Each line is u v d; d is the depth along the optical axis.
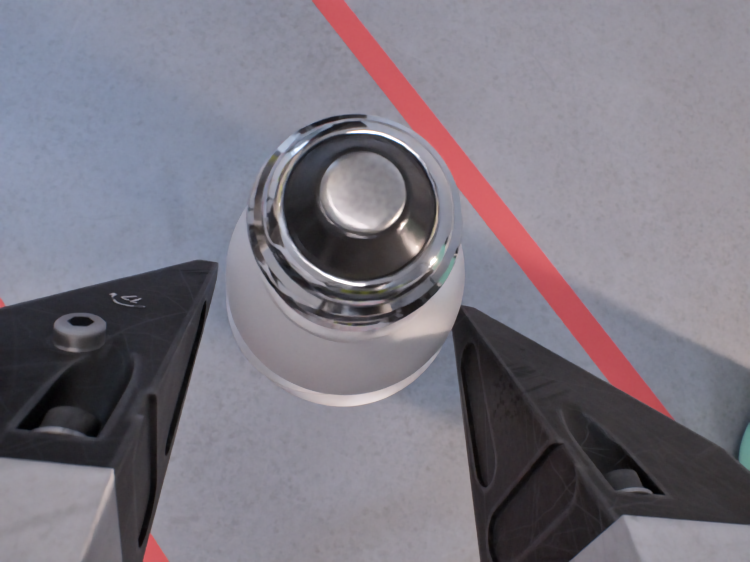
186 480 0.228
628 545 0.057
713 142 0.288
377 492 0.235
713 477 0.073
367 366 0.084
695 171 0.284
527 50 0.289
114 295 0.082
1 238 0.241
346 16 0.282
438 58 0.282
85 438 0.052
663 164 0.282
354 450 0.237
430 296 0.063
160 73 0.265
